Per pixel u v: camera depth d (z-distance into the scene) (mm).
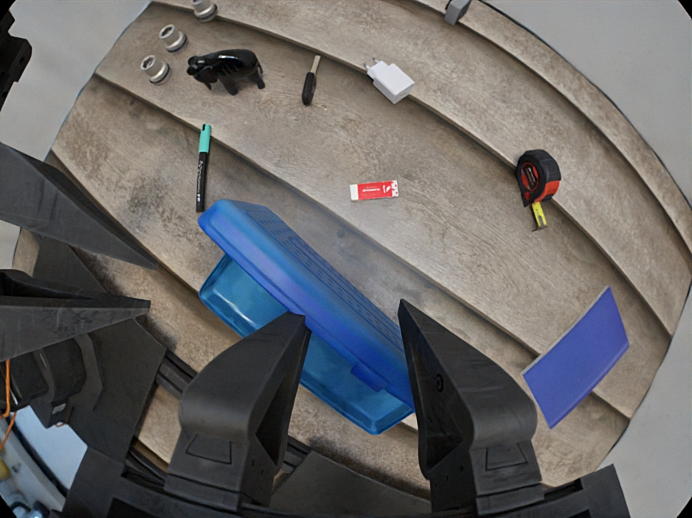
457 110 374
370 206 379
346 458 381
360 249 379
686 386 268
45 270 351
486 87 373
